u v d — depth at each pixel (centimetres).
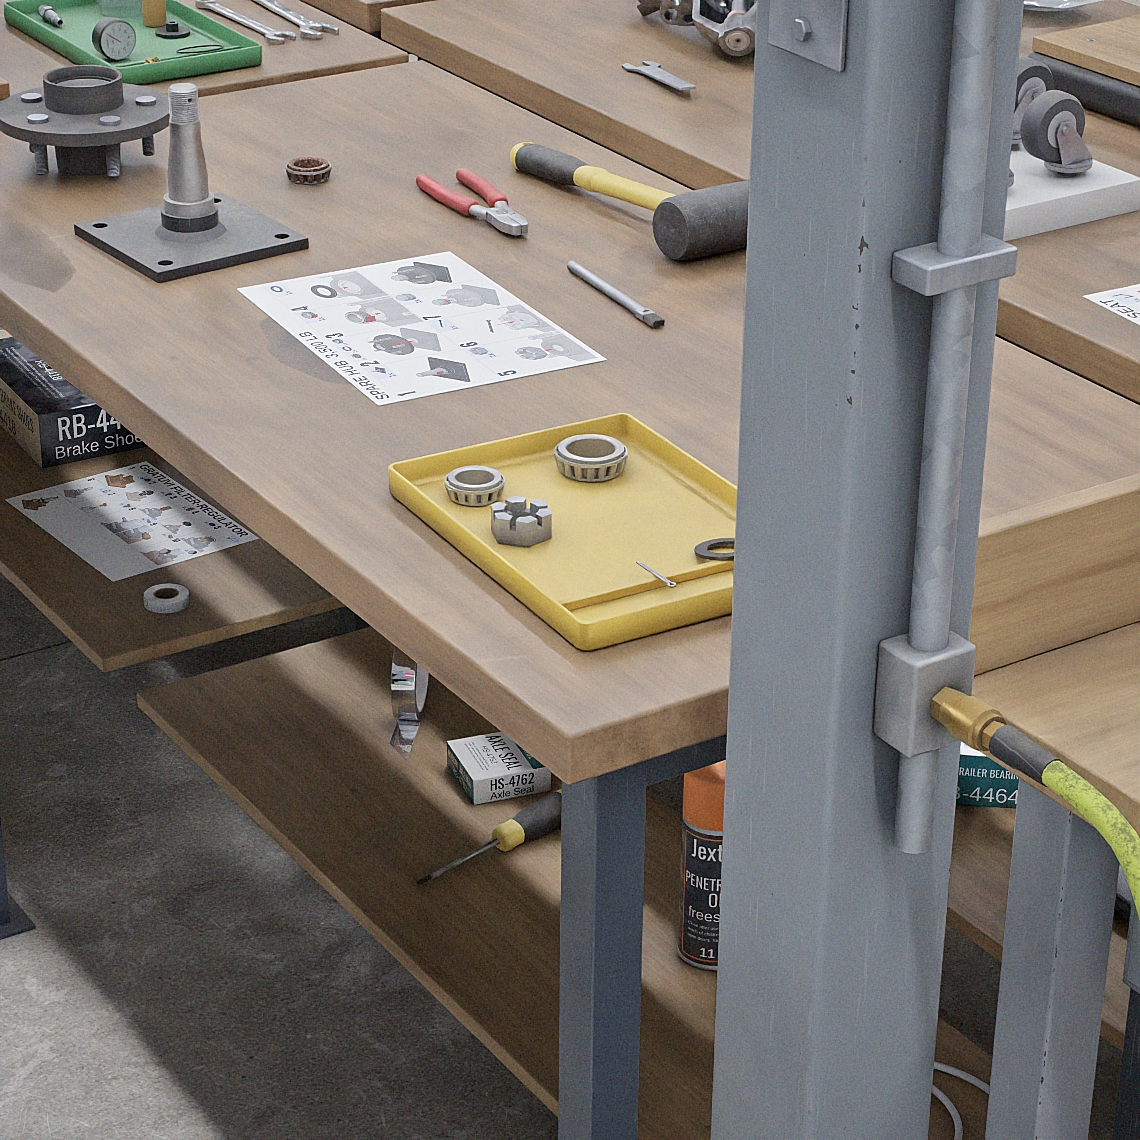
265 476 199.5
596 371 217.8
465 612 180.8
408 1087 275.5
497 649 176.3
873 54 136.3
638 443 204.0
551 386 215.0
